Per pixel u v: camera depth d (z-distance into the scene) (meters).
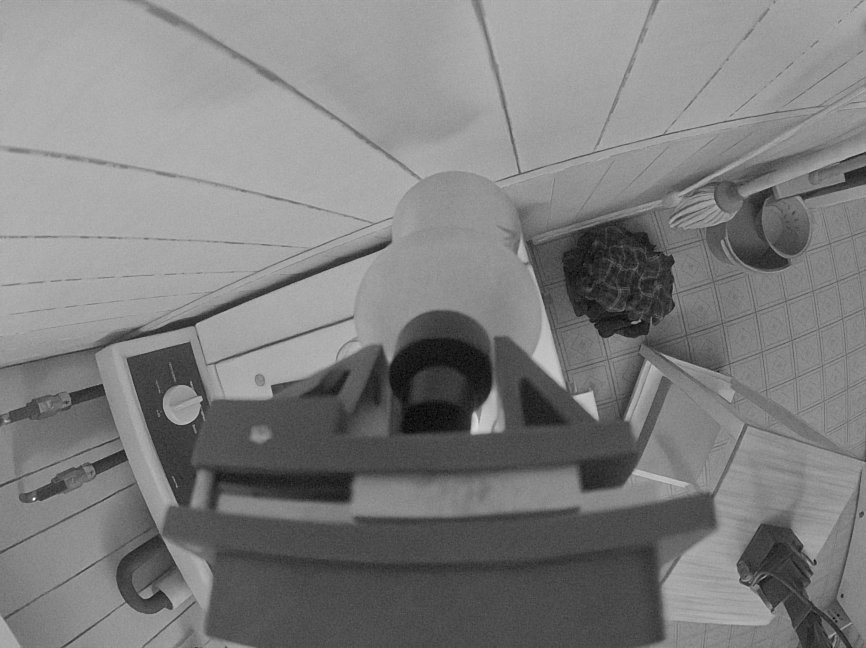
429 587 0.062
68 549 0.448
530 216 0.835
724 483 0.575
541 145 0.373
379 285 0.146
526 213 0.779
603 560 0.061
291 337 0.683
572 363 1.451
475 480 0.074
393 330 0.144
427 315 0.132
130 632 0.479
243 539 0.066
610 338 1.410
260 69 0.149
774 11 0.144
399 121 0.245
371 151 0.281
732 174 0.936
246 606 0.061
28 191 0.136
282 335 0.667
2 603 0.276
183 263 0.383
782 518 0.547
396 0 0.129
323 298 0.642
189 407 0.639
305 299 0.649
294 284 0.652
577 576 0.060
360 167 0.306
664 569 0.642
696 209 0.833
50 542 0.420
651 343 1.376
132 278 0.356
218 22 0.108
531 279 0.146
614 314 1.261
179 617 0.596
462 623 0.057
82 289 0.314
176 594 0.570
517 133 0.324
